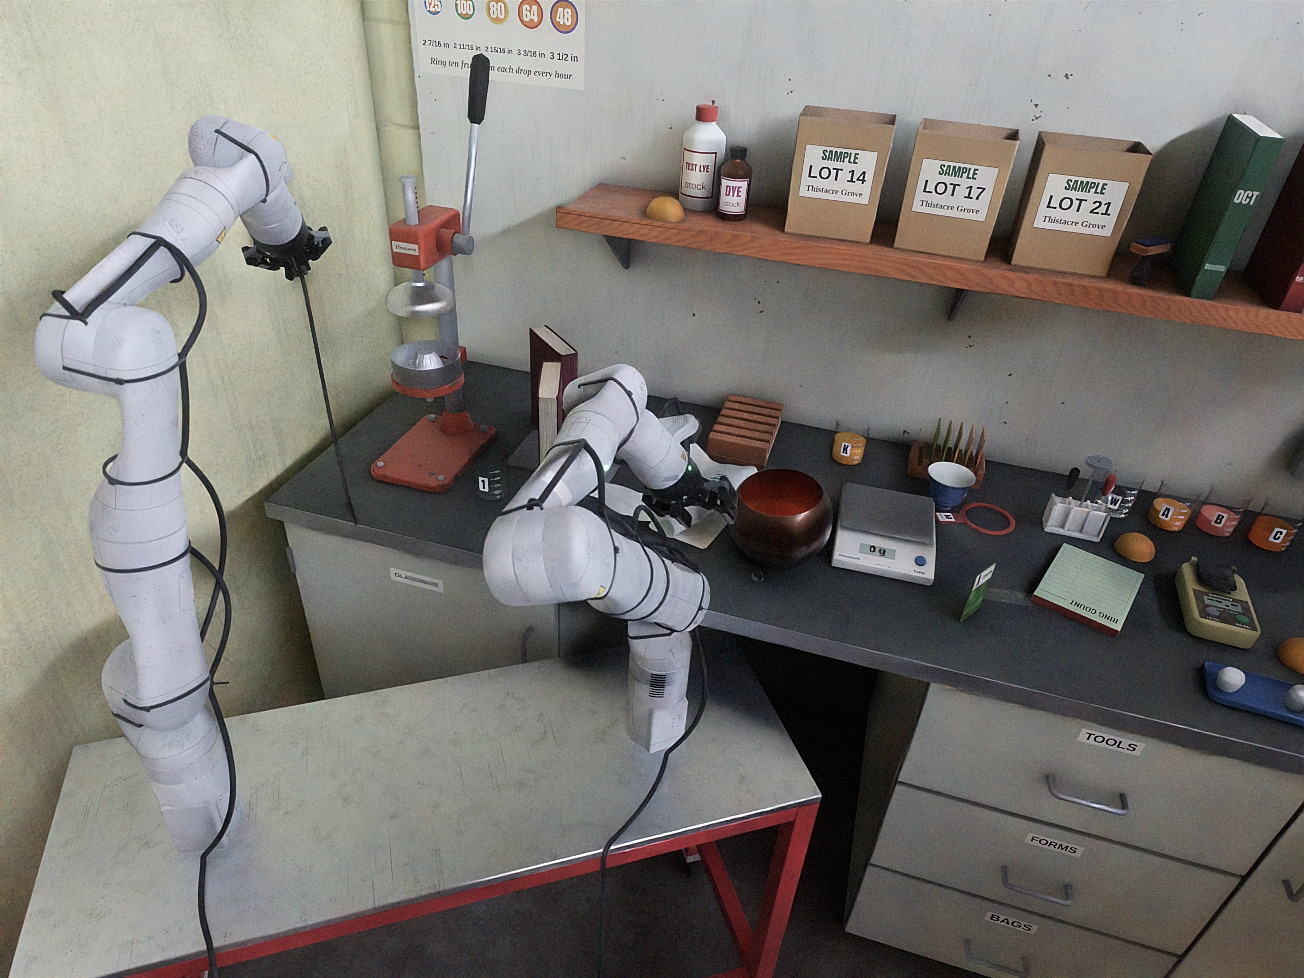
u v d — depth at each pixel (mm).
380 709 1381
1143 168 1339
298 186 1679
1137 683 1319
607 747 1342
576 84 1682
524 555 783
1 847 1341
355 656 1783
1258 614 1469
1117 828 1410
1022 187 1546
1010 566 1544
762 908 1497
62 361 810
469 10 1667
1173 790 1334
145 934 1069
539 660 1616
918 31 1466
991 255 1513
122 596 925
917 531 1533
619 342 1960
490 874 1157
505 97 1738
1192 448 1704
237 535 1723
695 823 1238
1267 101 1376
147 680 971
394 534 1532
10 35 1097
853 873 1826
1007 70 1458
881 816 1594
